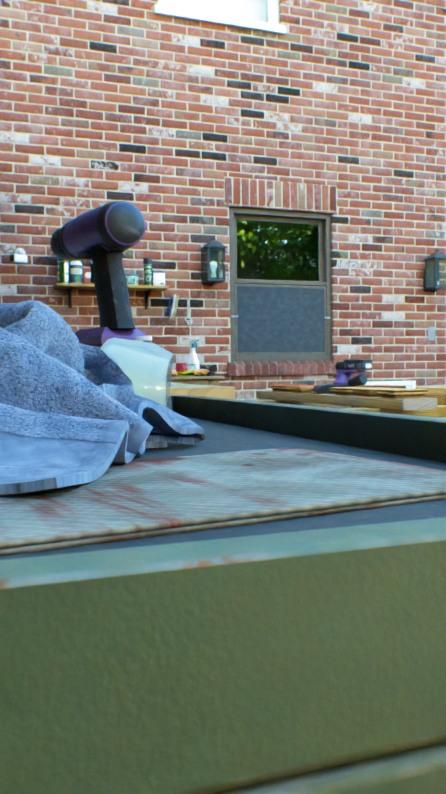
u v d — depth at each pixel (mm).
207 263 5495
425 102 6335
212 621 105
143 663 102
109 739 101
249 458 362
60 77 5269
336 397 2917
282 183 5892
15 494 268
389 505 249
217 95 5682
